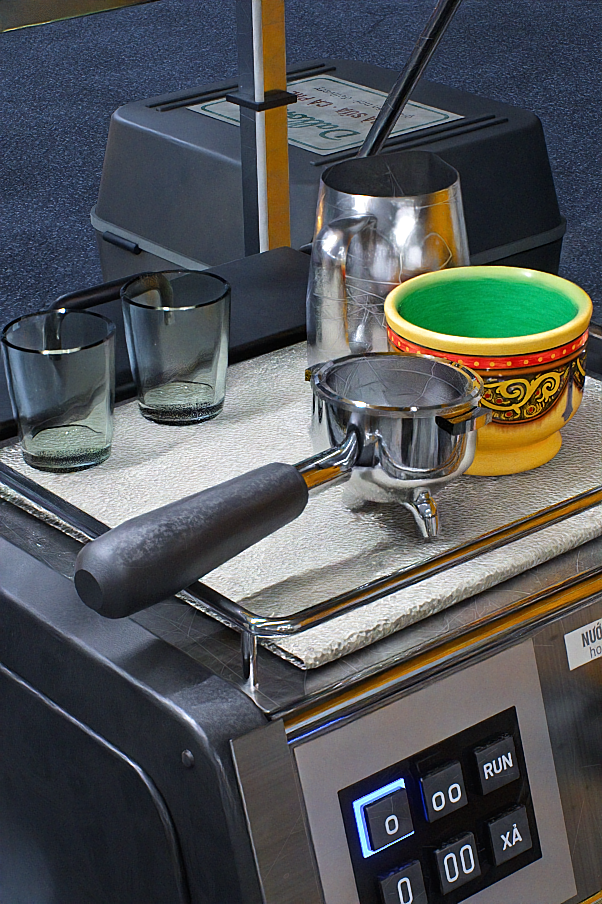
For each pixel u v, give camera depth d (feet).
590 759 2.920
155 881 2.698
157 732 2.611
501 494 3.055
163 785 2.638
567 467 3.128
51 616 2.778
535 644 2.845
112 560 2.573
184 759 2.566
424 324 3.214
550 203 7.783
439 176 3.453
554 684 2.871
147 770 2.659
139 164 7.780
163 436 3.258
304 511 3.021
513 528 2.812
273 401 3.364
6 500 3.135
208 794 2.557
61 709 2.780
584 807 2.919
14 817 2.971
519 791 2.838
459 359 2.988
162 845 2.656
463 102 7.934
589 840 2.929
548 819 2.876
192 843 2.622
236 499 2.700
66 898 2.915
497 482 3.089
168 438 3.251
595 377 3.489
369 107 7.886
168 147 7.632
